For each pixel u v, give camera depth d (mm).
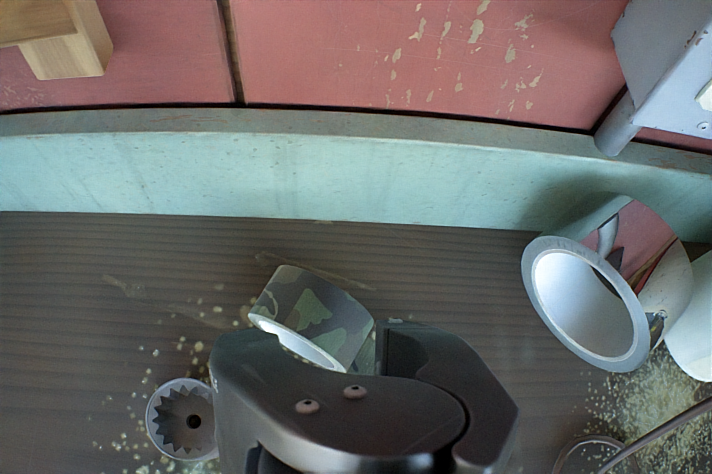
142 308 323
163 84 251
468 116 277
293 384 144
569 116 271
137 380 306
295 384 144
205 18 210
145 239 340
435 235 358
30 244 331
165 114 261
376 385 145
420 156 277
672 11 156
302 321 264
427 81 251
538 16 204
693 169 278
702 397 328
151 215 347
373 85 256
